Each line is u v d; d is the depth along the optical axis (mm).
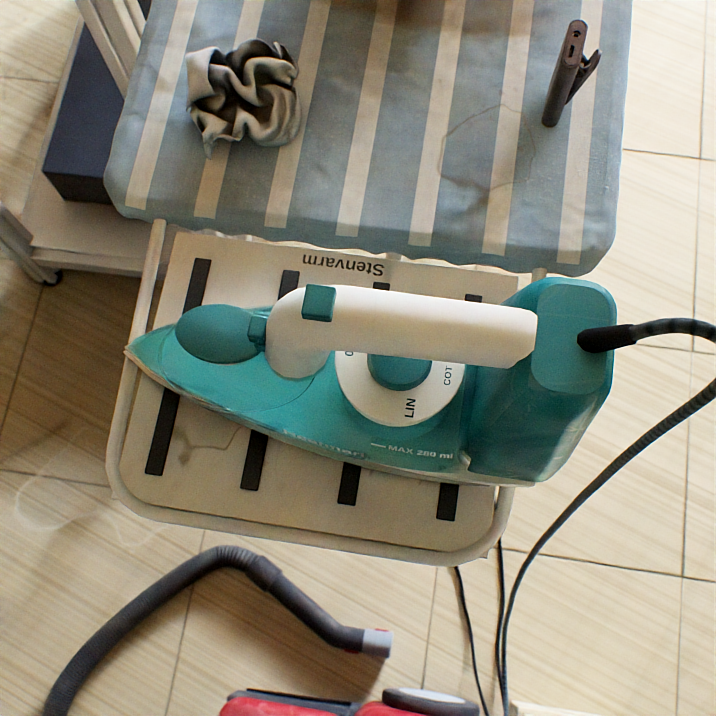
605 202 580
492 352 397
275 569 1349
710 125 1607
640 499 1398
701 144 1596
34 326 1534
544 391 388
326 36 630
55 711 1297
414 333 399
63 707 1304
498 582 1366
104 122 1368
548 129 598
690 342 1478
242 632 1358
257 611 1367
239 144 604
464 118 604
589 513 1394
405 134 602
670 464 1414
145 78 625
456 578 1371
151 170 601
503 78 613
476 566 1375
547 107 579
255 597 1374
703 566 1362
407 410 467
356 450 520
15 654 1361
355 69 620
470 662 1331
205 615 1368
